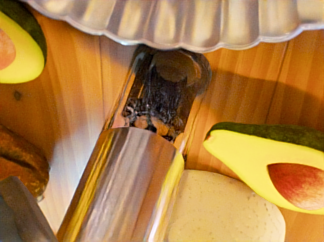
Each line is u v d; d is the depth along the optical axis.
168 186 0.304
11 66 0.361
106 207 0.281
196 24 0.319
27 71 0.361
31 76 0.364
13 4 0.338
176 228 0.419
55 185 0.521
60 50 0.388
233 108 0.389
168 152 0.310
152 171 0.299
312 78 0.352
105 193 0.286
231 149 0.369
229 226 0.422
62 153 0.480
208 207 0.428
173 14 0.324
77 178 0.503
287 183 0.364
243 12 0.311
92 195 0.287
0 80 0.374
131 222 0.280
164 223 0.298
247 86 0.370
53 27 0.374
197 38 0.317
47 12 0.324
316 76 0.350
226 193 0.438
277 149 0.357
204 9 0.321
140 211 0.285
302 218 0.464
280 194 0.375
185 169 0.454
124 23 0.326
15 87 0.430
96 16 0.327
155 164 0.302
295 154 0.357
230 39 0.309
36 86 0.423
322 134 0.364
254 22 0.305
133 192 0.288
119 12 0.327
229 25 0.311
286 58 0.345
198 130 0.415
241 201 0.437
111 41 0.370
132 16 0.327
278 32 0.297
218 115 0.398
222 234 0.417
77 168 0.492
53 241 0.065
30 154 0.462
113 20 0.325
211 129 0.365
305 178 0.360
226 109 0.391
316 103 0.367
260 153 0.364
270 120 0.389
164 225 0.298
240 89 0.374
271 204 0.454
